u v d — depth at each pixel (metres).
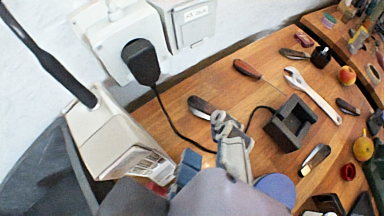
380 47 0.399
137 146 0.107
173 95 0.334
